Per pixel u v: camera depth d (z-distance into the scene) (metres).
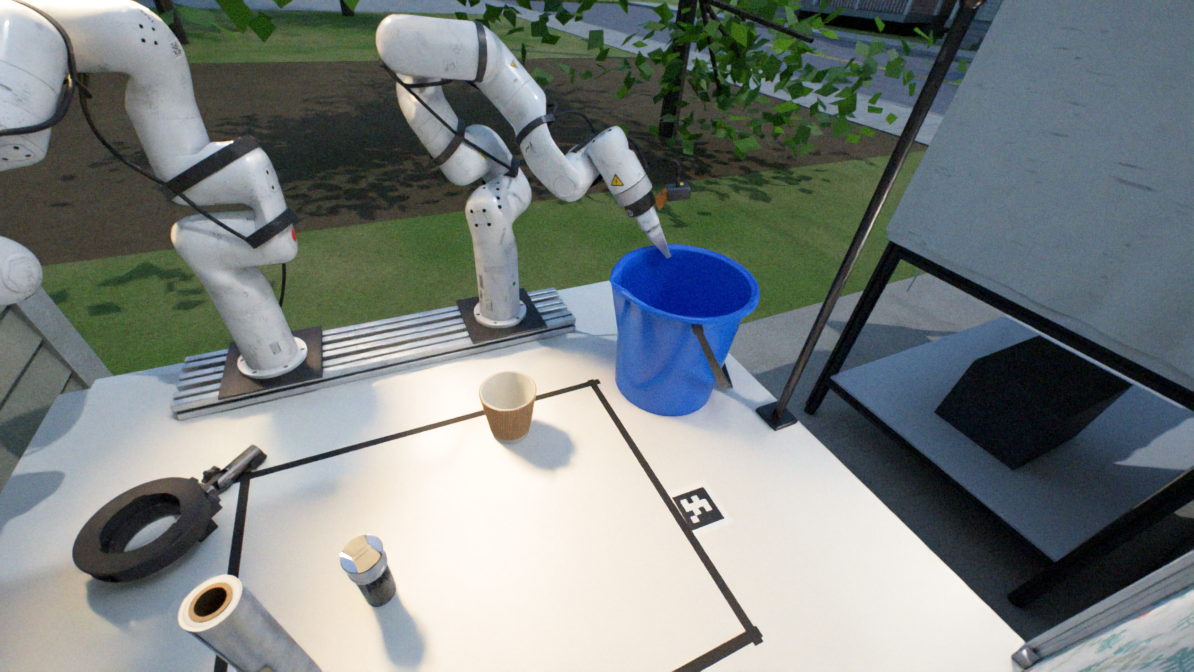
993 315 2.791
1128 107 1.015
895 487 1.800
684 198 0.894
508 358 1.068
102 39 0.573
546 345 1.111
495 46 0.755
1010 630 0.664
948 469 1.574
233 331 0.861
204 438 0.855
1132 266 1.067
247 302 0.831
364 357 0.989
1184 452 1.685
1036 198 1.190
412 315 1.111
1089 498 1.510
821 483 0.843
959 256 1.368
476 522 0.753
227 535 0.716
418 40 0.736
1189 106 0.938
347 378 0.975
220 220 0.760
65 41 0.539
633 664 0.609
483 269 1.002
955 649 0.642
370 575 0.589
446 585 0.675
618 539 0.742
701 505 0.796
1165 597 0.498
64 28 0.564
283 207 0.794
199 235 0.747
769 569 0.716
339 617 0.636
